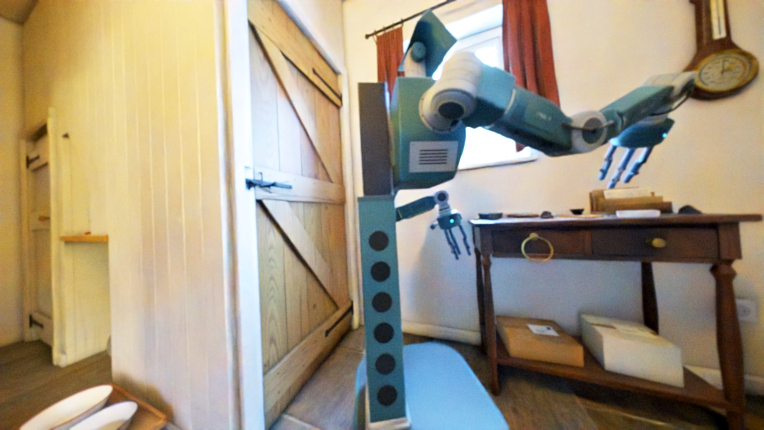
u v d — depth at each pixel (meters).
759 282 0.772
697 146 0.830
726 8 0.780
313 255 1.005
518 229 0.784
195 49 0.657
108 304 1.302
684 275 0.845
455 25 1.205
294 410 0.807
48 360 1.207
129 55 0.837
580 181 0.971
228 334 0.603
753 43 0.775
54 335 1.168
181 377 0.692
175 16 0.701
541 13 0.964
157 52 0.749
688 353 0.841
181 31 0.686
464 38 1.301
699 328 0.829
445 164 0.499
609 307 0.933
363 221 0.514
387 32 1.267
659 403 0.755
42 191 1.403
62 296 1.176
